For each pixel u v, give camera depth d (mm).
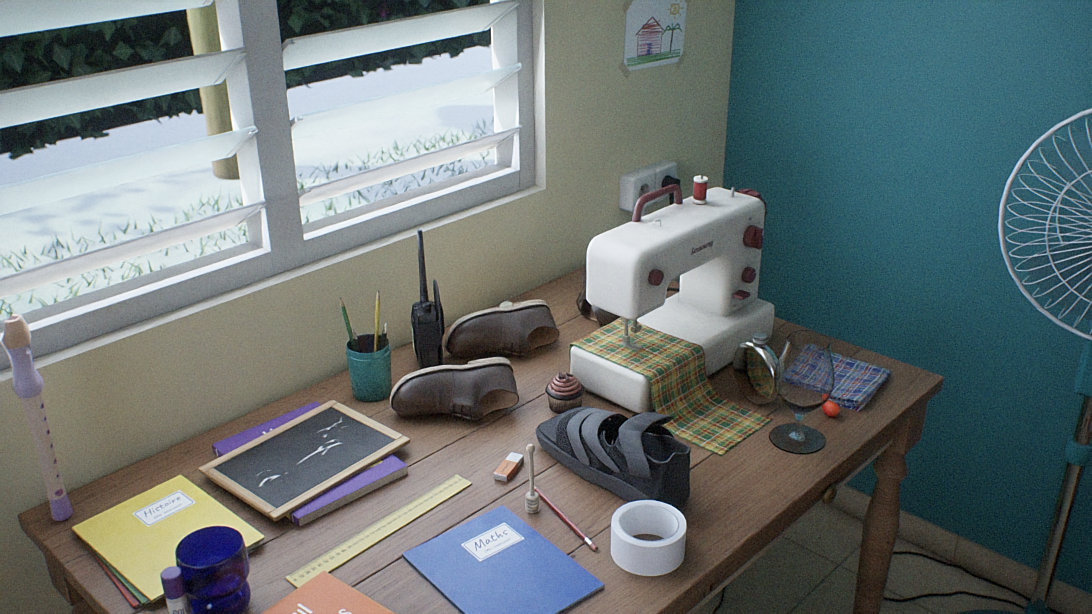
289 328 1759
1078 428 1875
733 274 1823
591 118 2170
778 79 2406
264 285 1705
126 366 1556
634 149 2310
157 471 1570
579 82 2109
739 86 2488
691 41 2344
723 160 2589
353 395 1765
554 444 1586
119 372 1551
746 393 1748
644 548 1328
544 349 1918
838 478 1691
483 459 1594
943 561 2489
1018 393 2237
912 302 2348
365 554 1391
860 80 2262
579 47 2077
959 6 2060
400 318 1942
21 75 5597
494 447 1624
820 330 2552
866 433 1651
